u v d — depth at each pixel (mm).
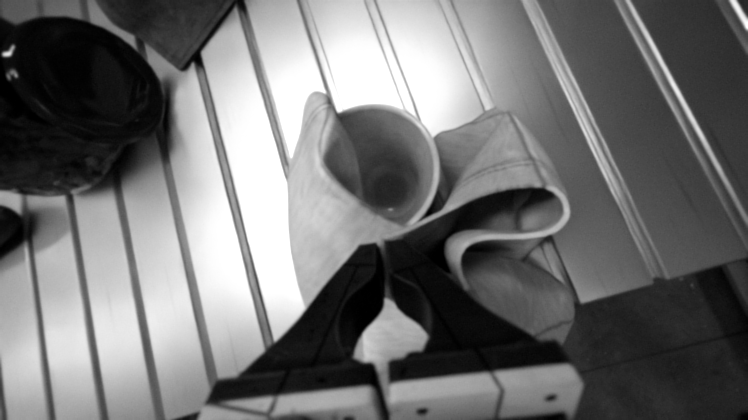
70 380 299
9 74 215
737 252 209
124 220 312
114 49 273
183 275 288
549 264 231
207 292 281
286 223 274
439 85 261
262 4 304
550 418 70
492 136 199
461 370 70
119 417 284
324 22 289
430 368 72
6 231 309
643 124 228
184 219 294
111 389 289
